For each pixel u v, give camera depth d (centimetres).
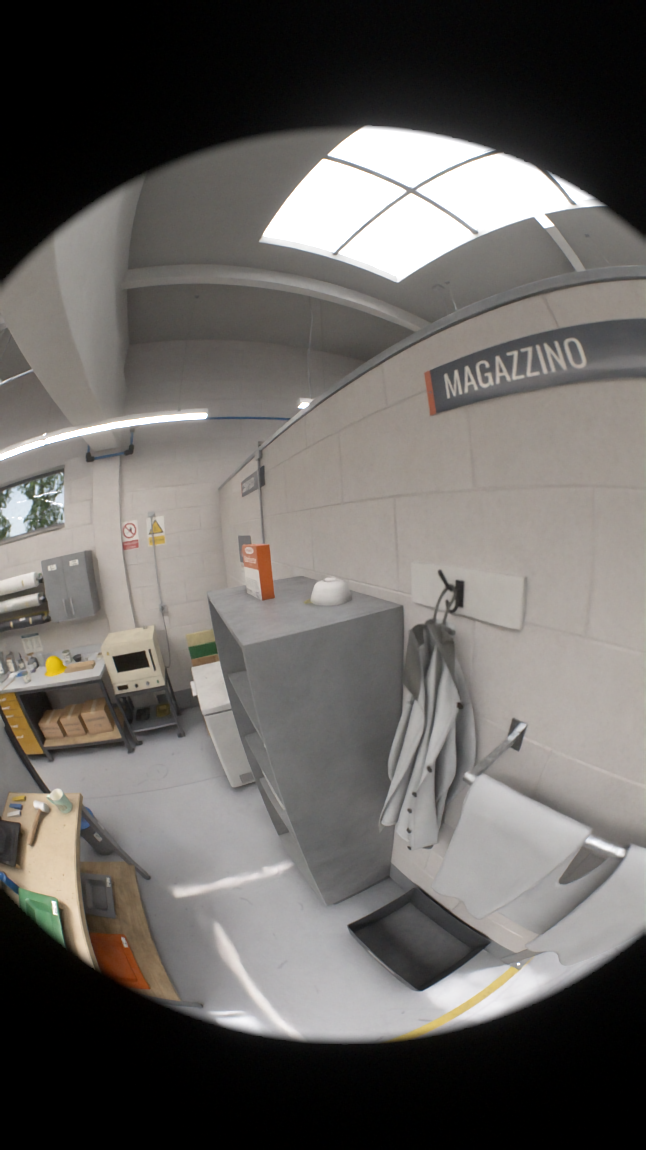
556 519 41.6
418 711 60.4
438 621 58.8
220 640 116.4
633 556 30.2
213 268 124.1
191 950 43.1
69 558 196.7
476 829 38.2
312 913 89.2
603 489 32.9
